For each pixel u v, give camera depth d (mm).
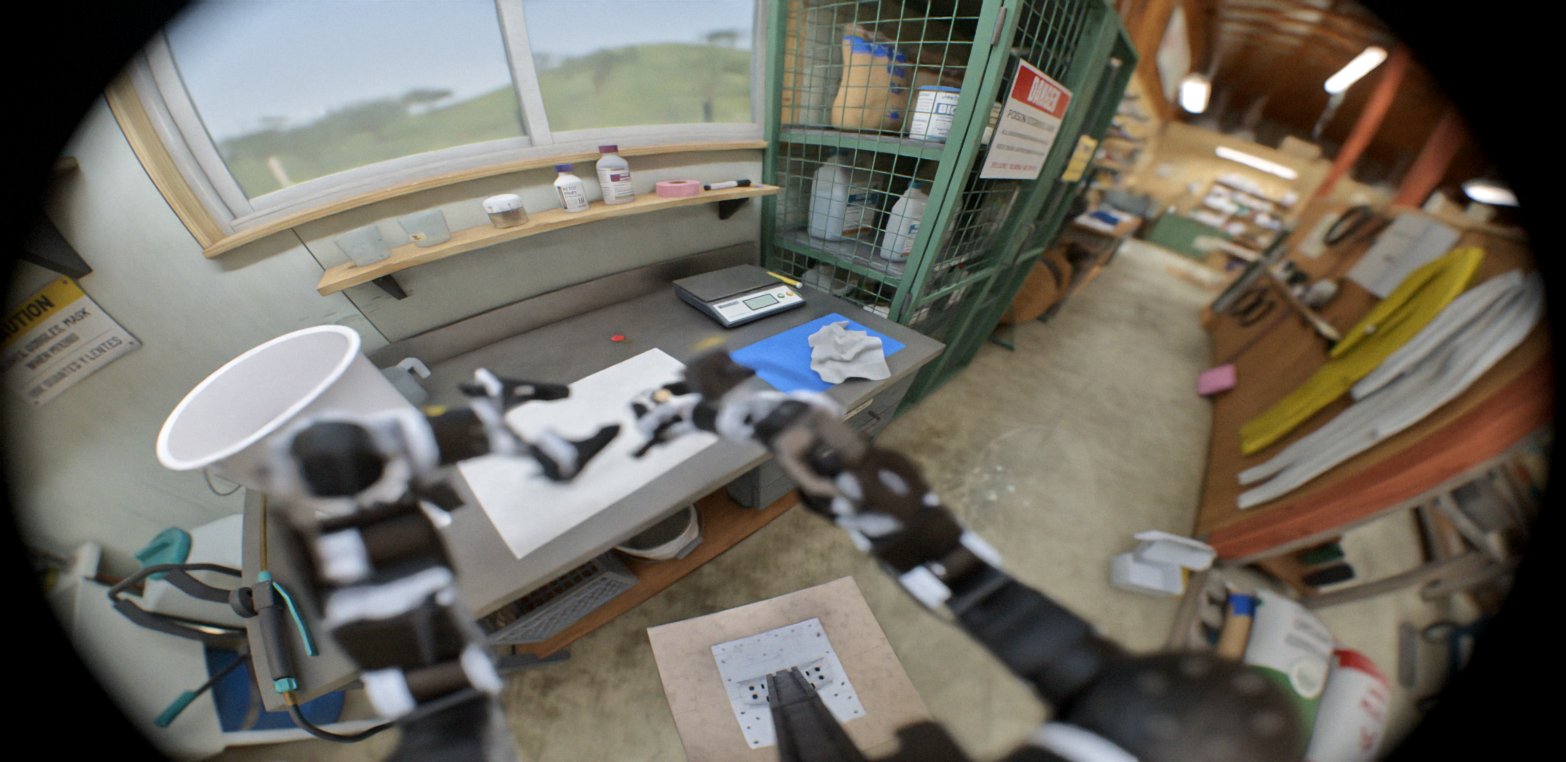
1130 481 1443
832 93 770
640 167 665
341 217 396
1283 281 1703
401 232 476
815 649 615
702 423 324
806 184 971
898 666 593
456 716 145
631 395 615
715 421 313
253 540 327
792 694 382
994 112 644
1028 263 1369
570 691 795
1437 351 436
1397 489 471
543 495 456
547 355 695
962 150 518
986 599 241
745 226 959
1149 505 1337
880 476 261
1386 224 781
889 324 830
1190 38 2141
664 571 962
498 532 408
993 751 675
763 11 557
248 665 425
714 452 531
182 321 294
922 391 1602
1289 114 3854
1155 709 89
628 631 960
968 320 1260
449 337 647
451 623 175
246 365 304
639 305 857
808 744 207
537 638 733
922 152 582
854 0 554
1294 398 1081
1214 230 4377
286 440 154
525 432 539
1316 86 2075
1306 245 1663
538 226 535
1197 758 59
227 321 350
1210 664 99
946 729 139
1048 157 733
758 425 284
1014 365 2105
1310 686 414
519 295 706
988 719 756
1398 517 1076
